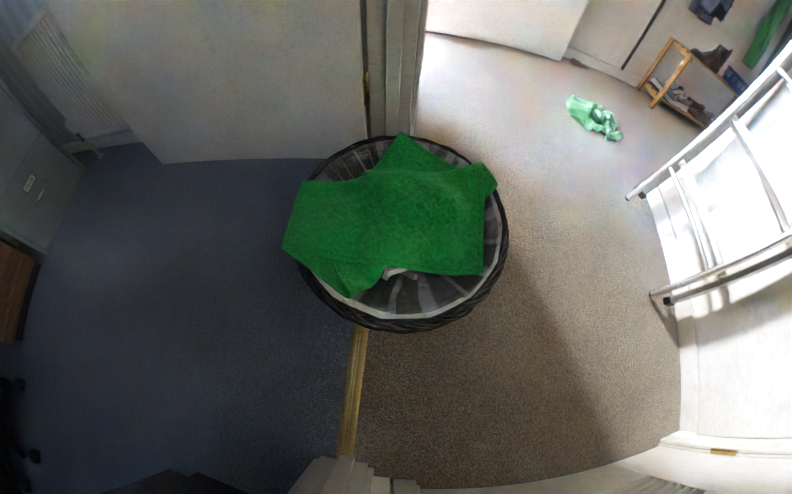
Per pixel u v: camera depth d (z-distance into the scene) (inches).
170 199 26.49
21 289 15.00
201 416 17.34
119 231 24.20
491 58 42.49
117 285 21.32
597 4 33.79
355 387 19.89
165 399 17.34
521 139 32.80
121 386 16.78
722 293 16.69
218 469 15.40
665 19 29.01
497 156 31.04
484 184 21.62
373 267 19.06
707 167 19.35
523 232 26.76
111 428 14.37
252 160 29.17
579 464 16.85
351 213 20.69
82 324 18.48
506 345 21.92
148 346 19.21
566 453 17.48
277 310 22.22
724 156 16.49
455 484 16.65
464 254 20.57
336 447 17.72
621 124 38.18
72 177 25.16
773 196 9.38
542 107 36.74
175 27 12.45
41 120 20.40
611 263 25.80
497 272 19.57
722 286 15.47
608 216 28.56
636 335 22.25
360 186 21.38
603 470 15.25
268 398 18.94
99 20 8.65
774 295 9.73
